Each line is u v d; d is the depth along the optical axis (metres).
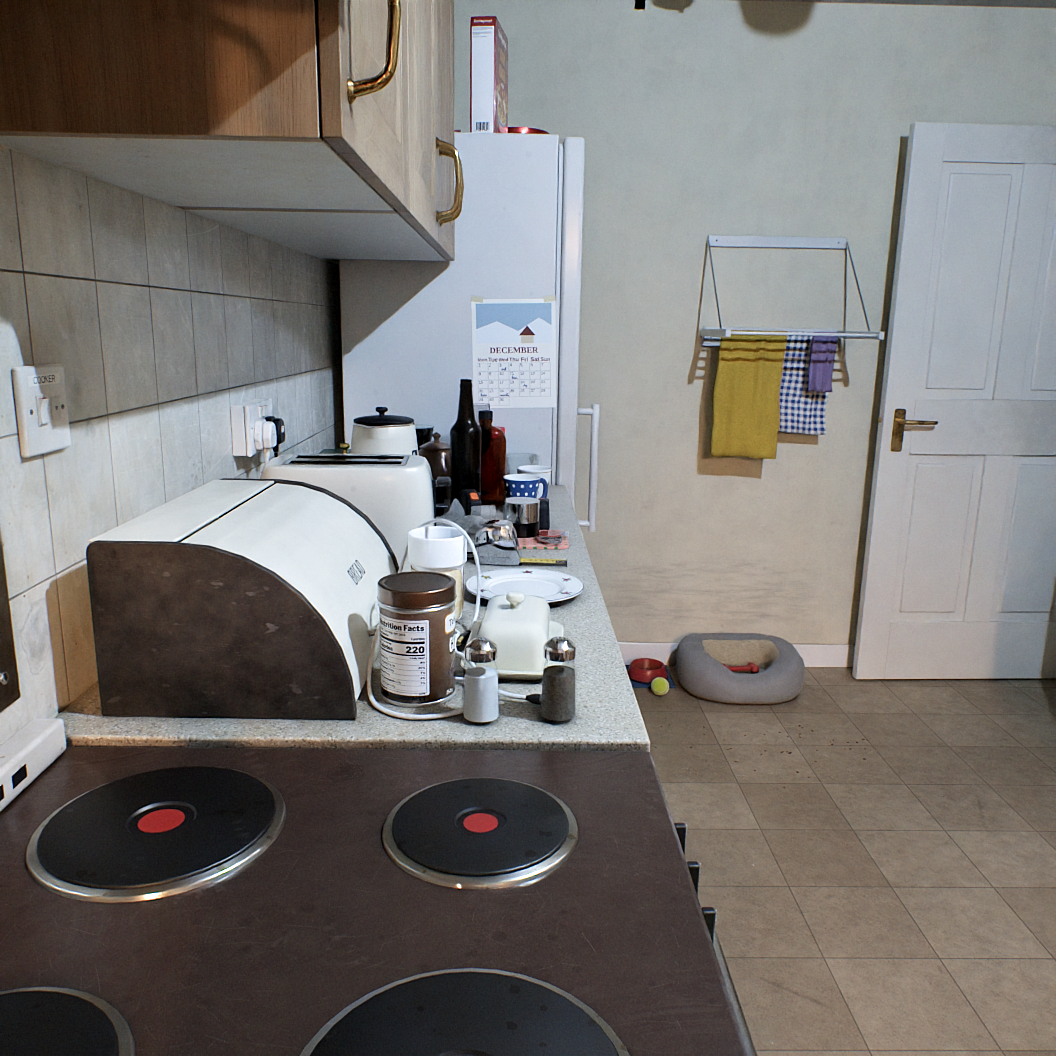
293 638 0.893
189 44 0.735
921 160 3.001
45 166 0.887
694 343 3.278
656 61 3.061
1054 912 2.070
